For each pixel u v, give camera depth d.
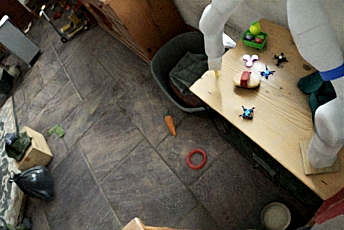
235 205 1.336
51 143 2.340
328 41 0.404
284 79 0.909
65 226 1.757
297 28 0.428
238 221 1.283
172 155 1.683
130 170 1.766
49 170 2.157
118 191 1.719
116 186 1.748
